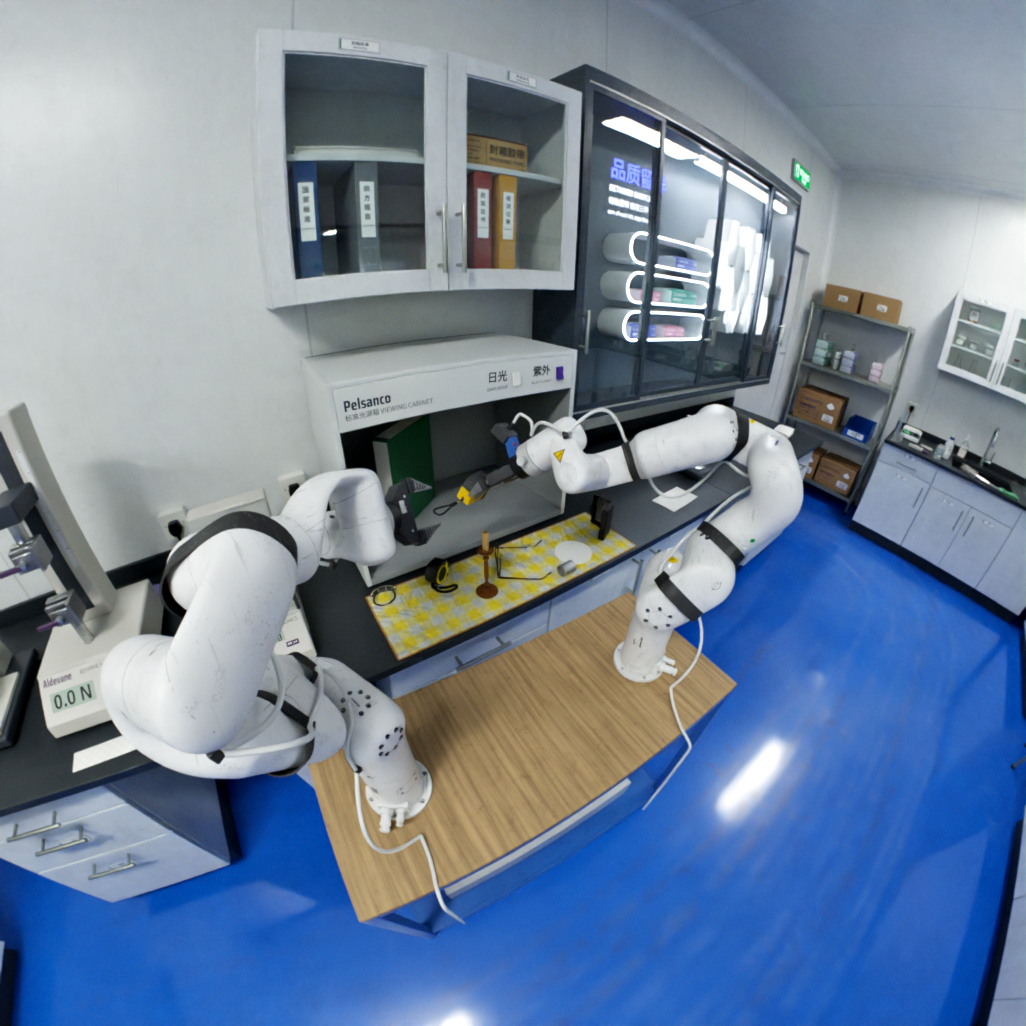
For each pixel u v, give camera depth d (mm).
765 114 1571
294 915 864
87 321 669
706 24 1017
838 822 1068
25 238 477
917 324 2270
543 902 980
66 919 584
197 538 297
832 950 689
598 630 999
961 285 1857
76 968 478
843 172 2224
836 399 2837
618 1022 642
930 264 1999
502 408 1470
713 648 1893
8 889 560
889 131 1363
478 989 741
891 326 2232
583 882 1033
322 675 461
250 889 902
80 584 663
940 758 1160
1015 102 623
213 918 784
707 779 1320
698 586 615
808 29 840
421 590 1051
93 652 632
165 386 871
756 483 565
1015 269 1465
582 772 685
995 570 1799
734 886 959
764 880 954
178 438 950
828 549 2594
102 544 906
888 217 2116
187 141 610
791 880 931
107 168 527
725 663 1807
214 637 242
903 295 2282
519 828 593
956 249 1780
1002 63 501
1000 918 536
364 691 501
